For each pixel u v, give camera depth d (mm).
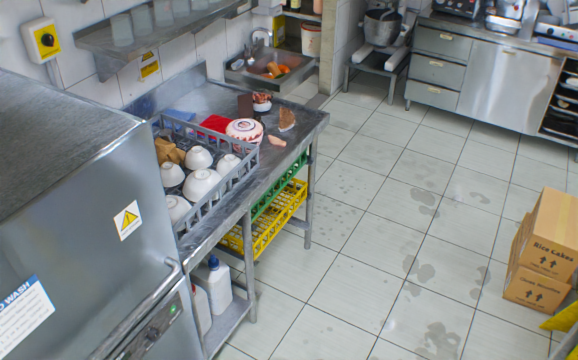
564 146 3381
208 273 1845
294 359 2013
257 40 2504
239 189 1615
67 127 951
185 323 1407
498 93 3222
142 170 996
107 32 1568
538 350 2011
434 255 2507
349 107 3804
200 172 1574
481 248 2543
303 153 2065
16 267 763
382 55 3954
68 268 882
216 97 2147
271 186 1868
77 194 845
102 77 1664
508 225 2689
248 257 1844
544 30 2940
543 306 2151
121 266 1035
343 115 3700
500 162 3205
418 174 3090
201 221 1462
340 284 2355
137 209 1023
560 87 3203
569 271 1964
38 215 775
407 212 2789
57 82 1521
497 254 2504
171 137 1740
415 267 2440
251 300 2036
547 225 2018
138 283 1116
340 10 3537
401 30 3577
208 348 1842
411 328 2136
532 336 2073
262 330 2136
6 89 1103
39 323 850
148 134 975
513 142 3415
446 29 3192
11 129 948
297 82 2436
